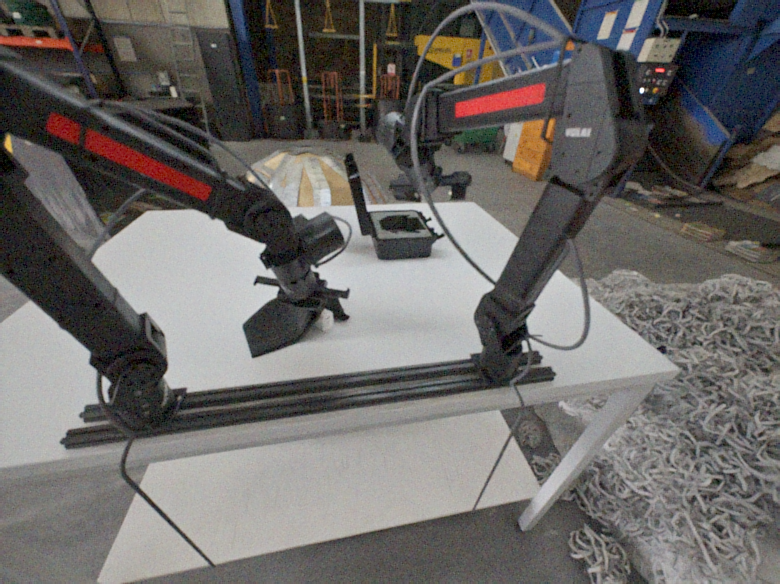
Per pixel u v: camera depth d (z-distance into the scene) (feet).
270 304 2.119
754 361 3.499
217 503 3.094
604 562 3.316
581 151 0.951
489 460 3.531
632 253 9.783
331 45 36.656
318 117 31.481
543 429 4.663
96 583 2.471
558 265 1.179
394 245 2.819
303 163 5.681
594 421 2.396
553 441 4.484
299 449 3.565
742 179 14.648
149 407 1.338
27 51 19.991
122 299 1.193
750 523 2.761
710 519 2.923
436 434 3.770
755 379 2.971
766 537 2.913
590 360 1.924
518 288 1.359
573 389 1.794
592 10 15.214
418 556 3.371
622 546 3.503
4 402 1.557
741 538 2.707
